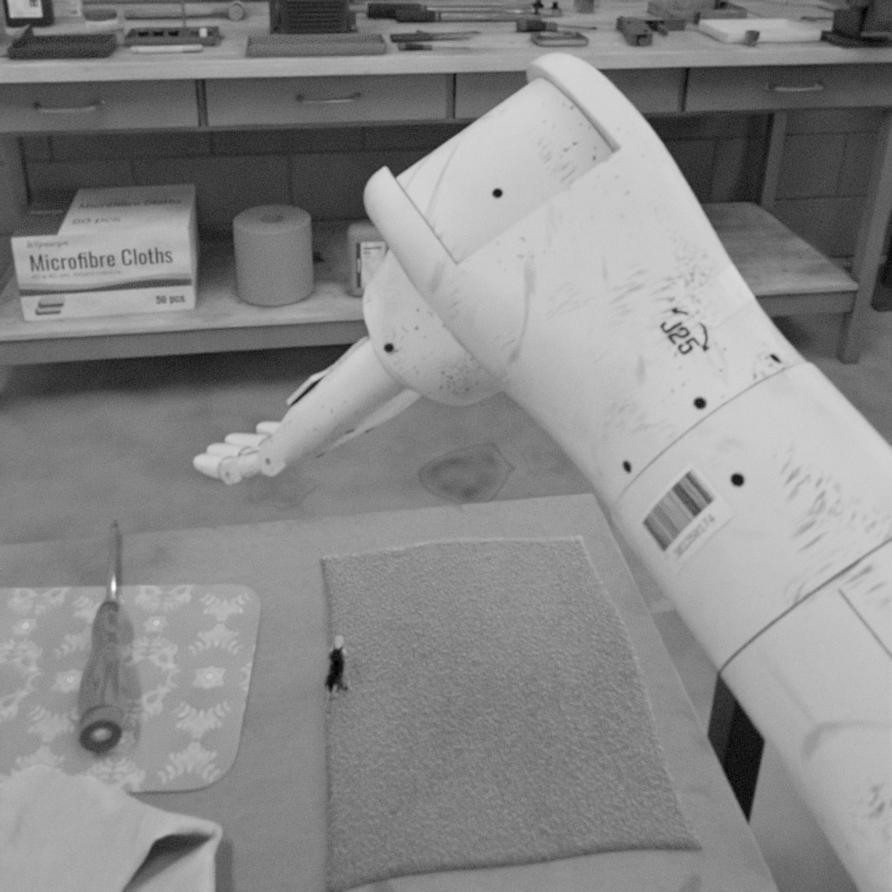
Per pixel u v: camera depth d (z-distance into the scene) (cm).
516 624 69.8
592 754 60.0
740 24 231.8
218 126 206.9
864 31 205.8
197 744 60.2
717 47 212.8
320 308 230.0
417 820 55.8
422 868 53.2
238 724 61.6
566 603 71.7
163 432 222.5
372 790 57.6
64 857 52.0
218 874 52.9
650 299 28.5
